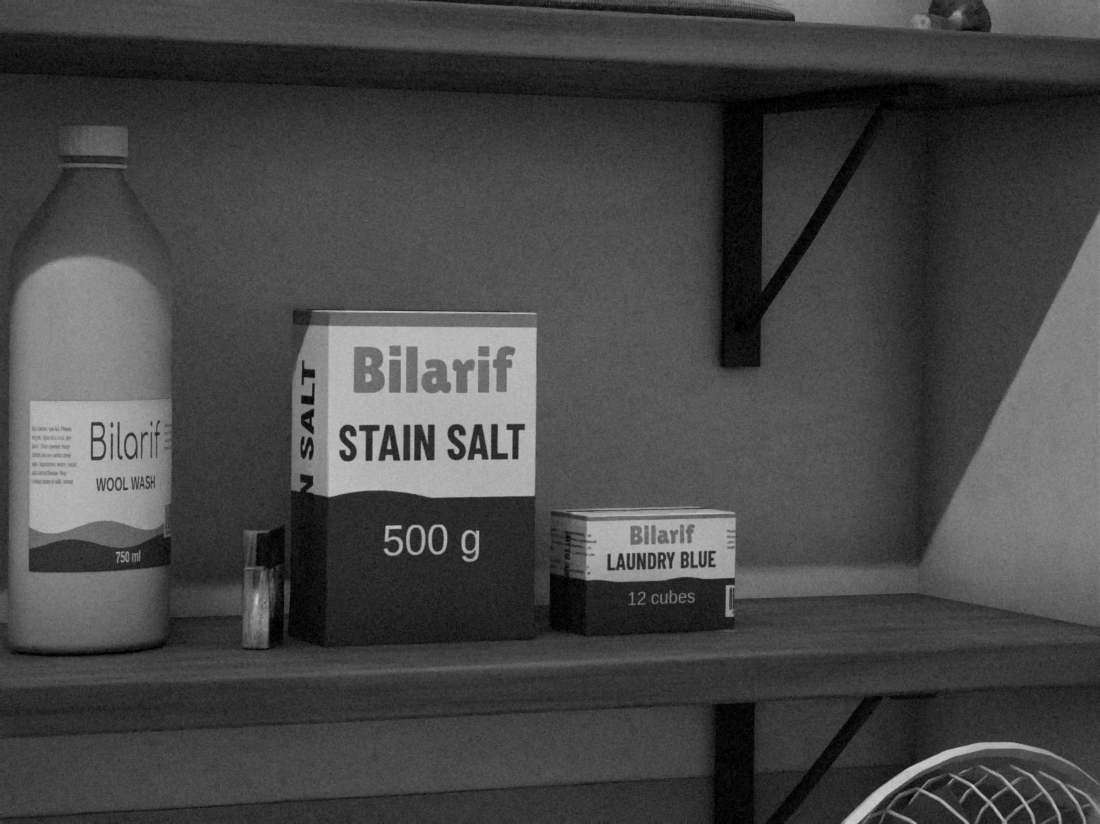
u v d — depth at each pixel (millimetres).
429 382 1455
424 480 1456
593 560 1499
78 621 1390
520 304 1638
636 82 1522
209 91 1561
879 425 1732
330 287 1593
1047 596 1622
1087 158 1585
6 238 1521
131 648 1409
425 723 1625
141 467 1408
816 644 1479
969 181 1693
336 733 1605
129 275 1398
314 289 1589
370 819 1614
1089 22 1583
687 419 1682
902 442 1739
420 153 1610
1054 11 1613
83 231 1388
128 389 1400
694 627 1526
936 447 1727
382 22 1349
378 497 1447
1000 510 1665
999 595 1666
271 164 1576
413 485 1454
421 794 1625
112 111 1541
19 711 1296
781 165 1699
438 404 1457
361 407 1442
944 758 1247
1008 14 1655
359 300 1600
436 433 1457
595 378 1658
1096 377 1579
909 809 1253
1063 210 1606
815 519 1718
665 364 1675
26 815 1538
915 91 1497
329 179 1590
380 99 1600
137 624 1409
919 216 1737
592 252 1654
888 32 1455
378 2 1349
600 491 1662
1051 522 1618
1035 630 1554
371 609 1448
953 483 1710
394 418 1448
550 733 1656
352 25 1344
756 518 1702
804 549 1716
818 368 1714
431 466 1457
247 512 1579
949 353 1714
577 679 1403
